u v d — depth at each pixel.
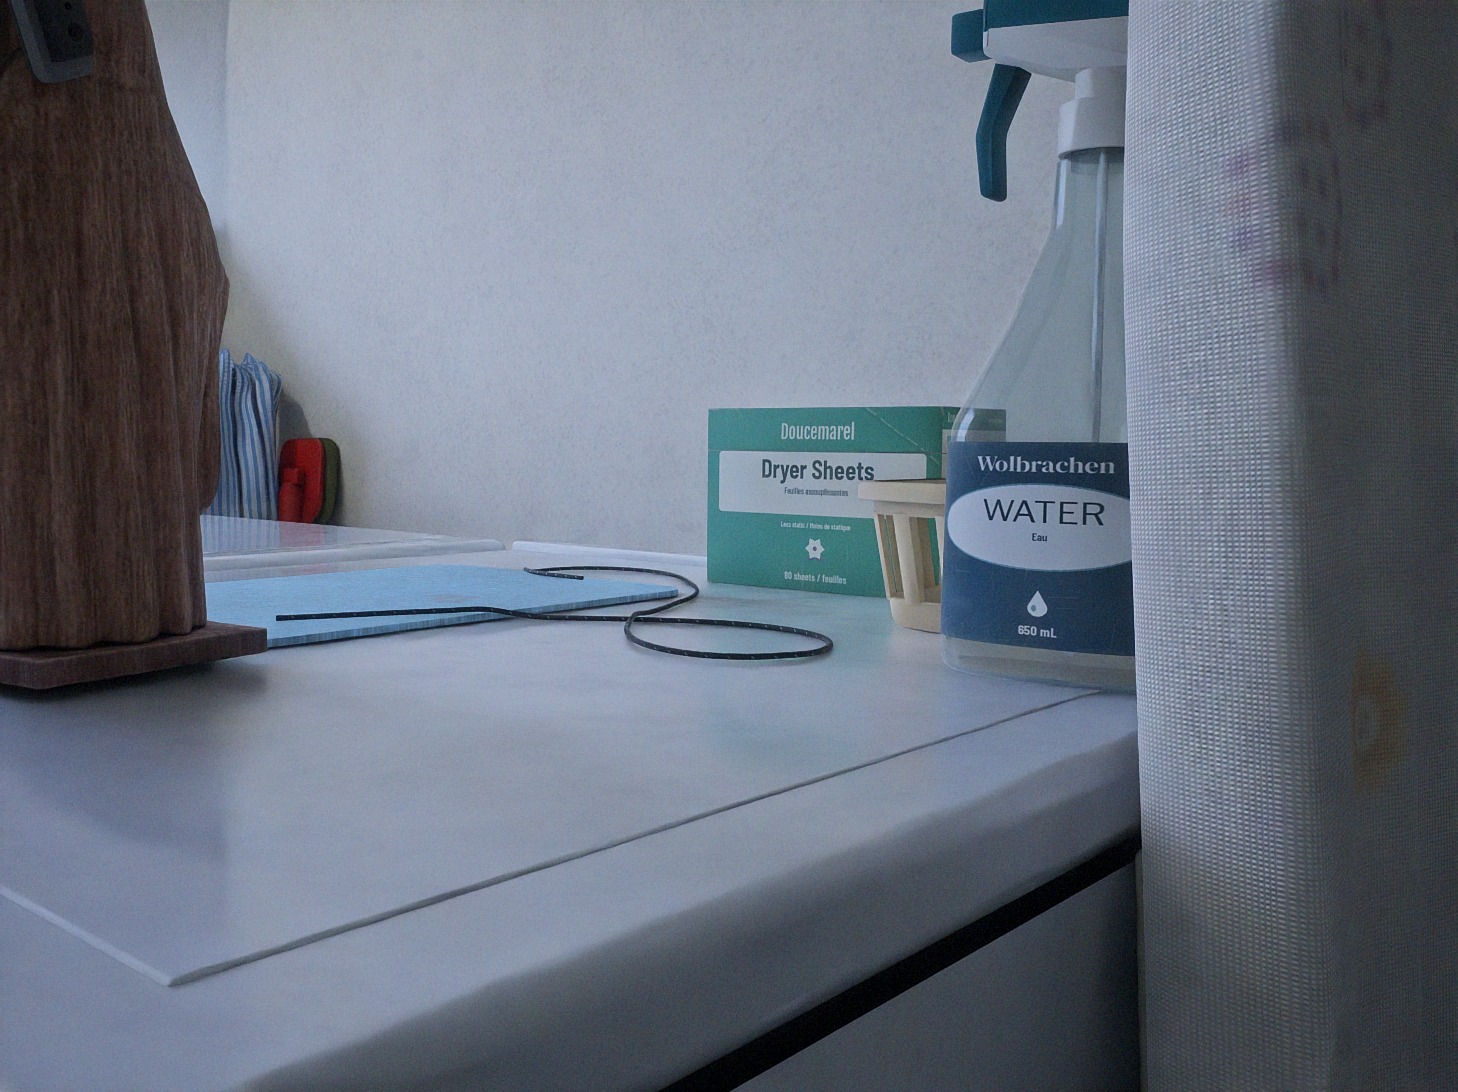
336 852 0.283
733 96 1.107
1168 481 0.339
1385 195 0.359
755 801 0.330
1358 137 0.352
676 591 0.758
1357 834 0.355
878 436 0.752
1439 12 0.408
